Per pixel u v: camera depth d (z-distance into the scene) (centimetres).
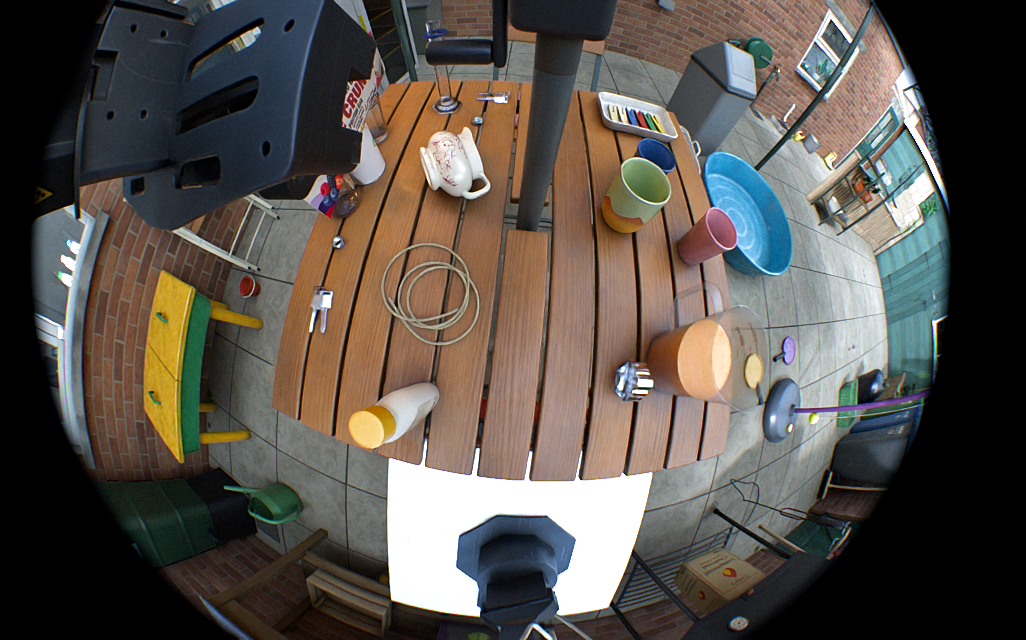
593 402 30.6
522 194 35.0
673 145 48.2
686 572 30.9
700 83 101.8
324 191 13.2
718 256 37.8
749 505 52.1
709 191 107.4
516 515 29.3
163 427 33.0
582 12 11.1
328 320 35.6
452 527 28.3
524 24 12.8
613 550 23.9
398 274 38.3
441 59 17.6
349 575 41.3
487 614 11.2
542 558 20.8
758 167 133.5
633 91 170.0
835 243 113.0
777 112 168.3
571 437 28.9
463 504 30.3
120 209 32.3
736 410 81.4
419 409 22.3
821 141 149.8
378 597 35.8
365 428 16.1
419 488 31.4
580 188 43.3
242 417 84.9
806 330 89.6
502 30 14.8
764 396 80.7
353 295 37.2
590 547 25.0
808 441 55.6
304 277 38.4
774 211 110.9
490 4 175.2
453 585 21.9
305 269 39.0
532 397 31.3
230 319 83.5
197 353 59.2
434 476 32.4
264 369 97.0
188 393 48.9
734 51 71.2
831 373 70.3
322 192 13.1
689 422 27.7
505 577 18.6
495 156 46.4
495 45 16.1
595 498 29.6
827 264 105.8
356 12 101.8
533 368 32.8
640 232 39.9
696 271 36.9
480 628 28.9
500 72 176.7
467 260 38.8
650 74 185.2
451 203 42.7
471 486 31.8
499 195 43.0
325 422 29.5
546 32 13.2
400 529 27.6
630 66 188.7
